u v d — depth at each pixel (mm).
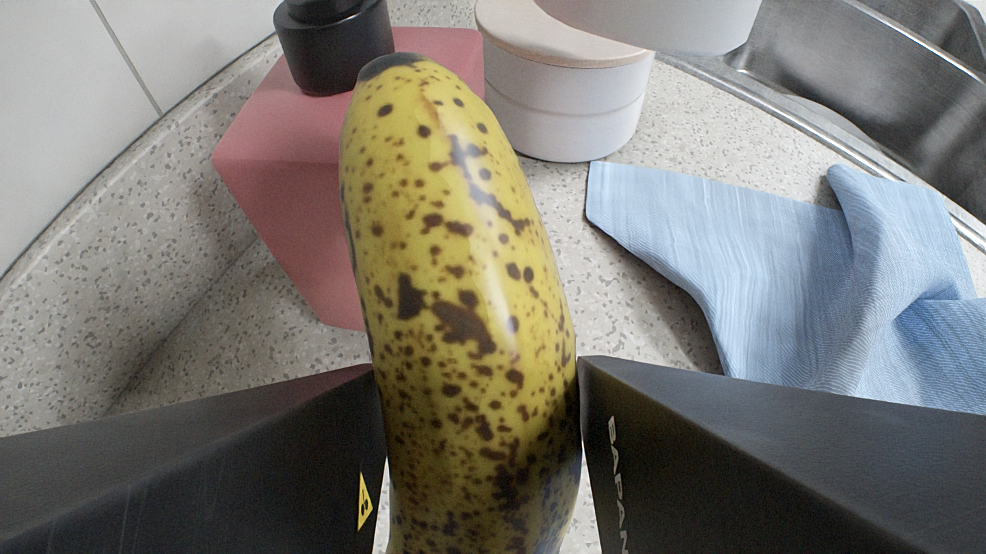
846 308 217
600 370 74
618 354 230
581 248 261
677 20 122
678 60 348
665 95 329
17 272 141
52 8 112
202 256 234
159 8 150
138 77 160
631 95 252
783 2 520
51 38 118
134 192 177
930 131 490
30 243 147
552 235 265
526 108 260
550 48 224
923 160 517
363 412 76
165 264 213
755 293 234
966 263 250
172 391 219
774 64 597
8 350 144
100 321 188
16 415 156
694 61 351
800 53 557
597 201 275
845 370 172
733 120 318
